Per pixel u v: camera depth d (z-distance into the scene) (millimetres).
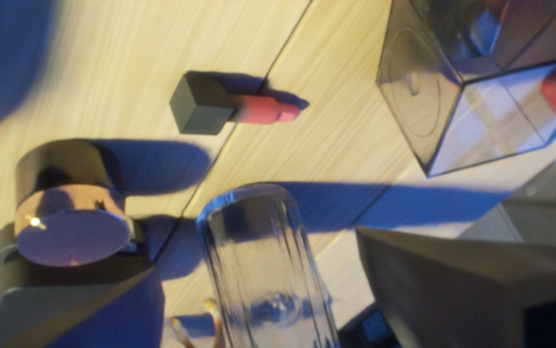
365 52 316
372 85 342
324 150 387
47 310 347
